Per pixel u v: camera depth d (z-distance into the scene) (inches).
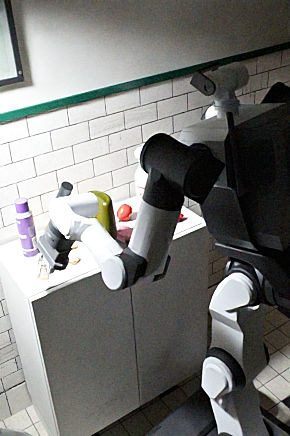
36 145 65.40
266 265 45.01
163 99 73.88
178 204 40.12
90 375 67.89
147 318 69.77
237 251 47.25
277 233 40.85
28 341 66.21
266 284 46.51
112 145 72.08
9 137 62.88
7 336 75.25
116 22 64.91
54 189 69.59
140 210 41.00
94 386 69.26
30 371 72.70
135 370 72.92
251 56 79.78
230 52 77.61
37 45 60.34
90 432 72.84
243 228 43.16
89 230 47.20
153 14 67.46
